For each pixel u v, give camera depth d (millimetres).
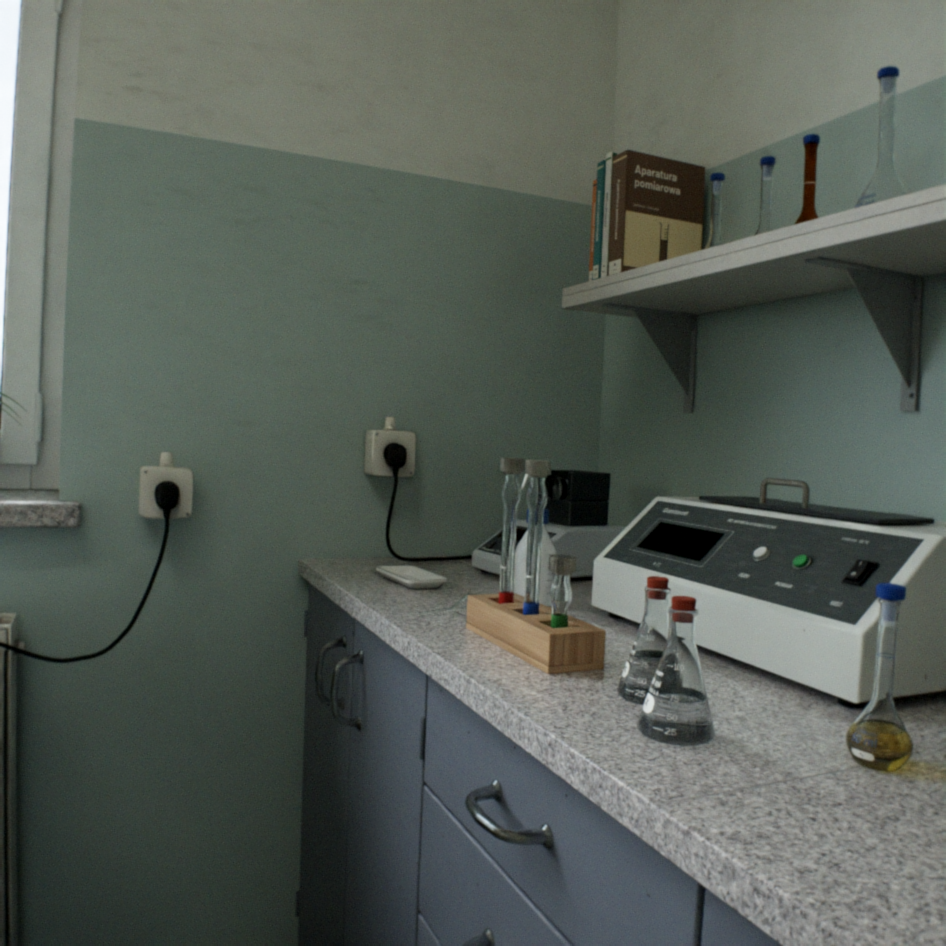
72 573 1402
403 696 1063
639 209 1419
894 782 600
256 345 1507
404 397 1625
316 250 1542
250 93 1479
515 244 1704
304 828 1543
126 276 1413
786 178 1321
